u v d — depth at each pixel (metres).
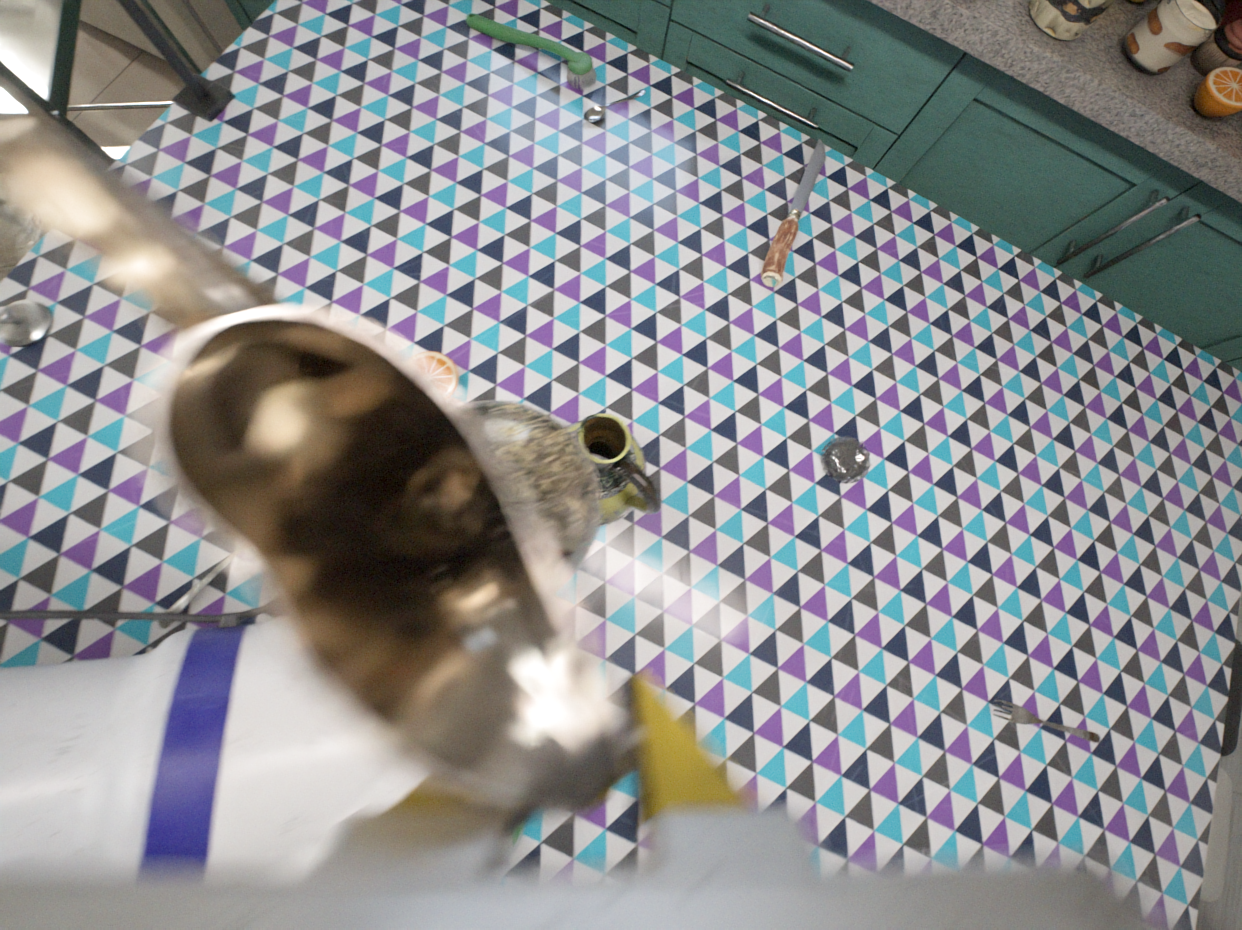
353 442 0.085
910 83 0.741
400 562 0.091
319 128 0.665
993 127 0.751
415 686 0.059
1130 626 0.659
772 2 0.725
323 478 0.082
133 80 1.408
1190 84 0.639
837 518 0.638
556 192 0.691
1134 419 0.737
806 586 0.613
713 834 0.054
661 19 0.817
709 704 0.567
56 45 0.689
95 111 1.372
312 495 0.080
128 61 1.419
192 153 0.634
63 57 0.698
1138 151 0.688
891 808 0.567
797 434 0.657
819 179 0.758
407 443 0.095
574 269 0.668
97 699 0.234
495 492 0.071
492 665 0.069
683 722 0.074
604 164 0.712
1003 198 0.842
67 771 0.211
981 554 0.654
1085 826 0.592
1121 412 0.736
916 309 0.727
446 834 0.052
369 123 0.677
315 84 0.680
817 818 0.555
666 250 0.693
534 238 0.670
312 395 0.072
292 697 0.266
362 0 0.722
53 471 0.531
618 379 0.641
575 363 0.638
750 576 0.606
